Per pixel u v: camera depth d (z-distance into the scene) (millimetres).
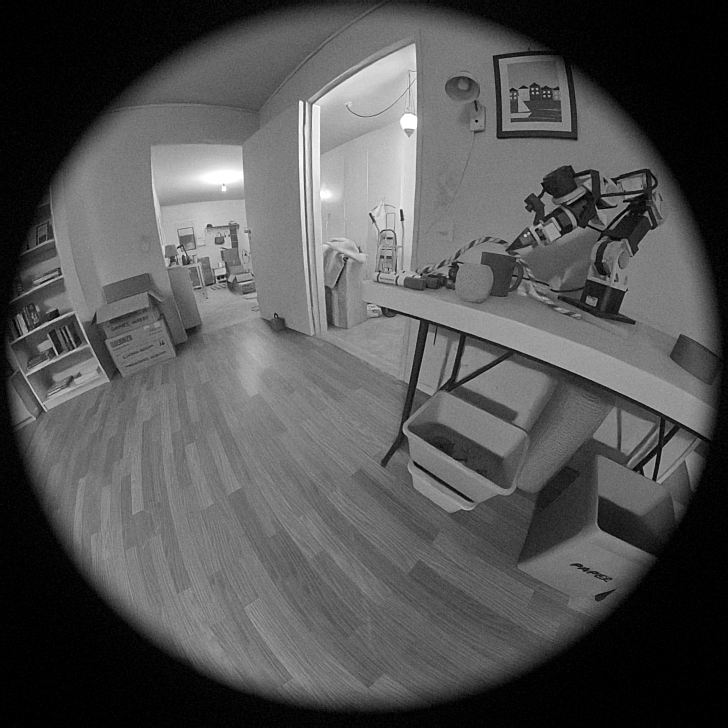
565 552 285
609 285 280
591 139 290
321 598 401
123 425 853
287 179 1342
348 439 958
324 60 714
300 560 497
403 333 2043
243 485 711
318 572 470
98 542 309
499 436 614
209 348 1755
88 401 951
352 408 1145
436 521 614
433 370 1177
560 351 237
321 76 801
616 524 318
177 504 577
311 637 297
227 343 1846
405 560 505
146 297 1238
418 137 695
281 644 266
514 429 573
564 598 276
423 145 710
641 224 198
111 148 656
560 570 299
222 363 1527
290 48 626
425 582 439
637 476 281
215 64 575
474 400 1040
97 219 870
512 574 407
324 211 3249
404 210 2327
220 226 4841
